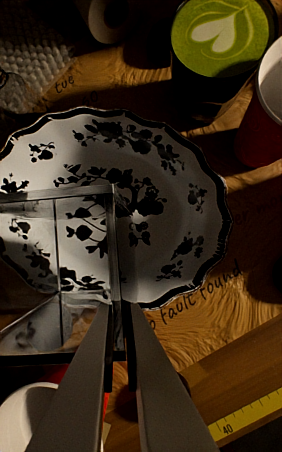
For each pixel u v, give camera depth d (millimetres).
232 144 267
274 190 257
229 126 270
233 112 271
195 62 189
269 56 168
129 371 63
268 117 165
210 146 270
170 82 283
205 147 270
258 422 238
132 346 67
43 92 300
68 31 306
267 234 254
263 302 247
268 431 771
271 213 255
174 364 251
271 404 238
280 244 251
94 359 60
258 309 247
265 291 248
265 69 176
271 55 169
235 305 250
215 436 241
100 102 290
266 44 184
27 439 182
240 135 229
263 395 240
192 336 252
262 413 238
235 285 252
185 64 190
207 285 255
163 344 255
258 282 250
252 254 253
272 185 258
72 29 305
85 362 59
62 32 307
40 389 207
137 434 249
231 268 254
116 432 252
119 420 253
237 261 254
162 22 261
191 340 252
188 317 254
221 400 243
